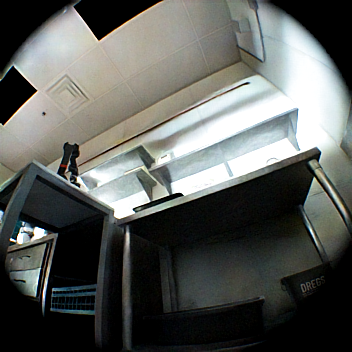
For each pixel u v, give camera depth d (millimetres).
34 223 893
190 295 1073
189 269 1176
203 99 2280
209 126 1922
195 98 2383
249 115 1742
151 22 1980
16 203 490
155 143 2205
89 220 934
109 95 2659
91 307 747
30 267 1052
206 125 1955
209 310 598
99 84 2507
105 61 2272
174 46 2234
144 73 2473
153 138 2290
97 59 2235
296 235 992
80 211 898
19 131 2882
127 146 2475
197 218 955
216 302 985
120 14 1858
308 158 653
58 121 2871
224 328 559
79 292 826
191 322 613
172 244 1263
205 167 1577
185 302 1060
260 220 1108
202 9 1908
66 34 1921
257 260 1017
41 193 745
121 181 1659
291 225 1037
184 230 1072
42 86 2375
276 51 1443
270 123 1263
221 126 1836
